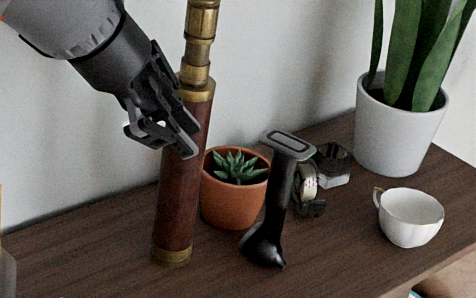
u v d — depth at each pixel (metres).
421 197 1.464
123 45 0.943
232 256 1.348
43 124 1.277
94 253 1.302
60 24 0.889
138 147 1.431
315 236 1.422
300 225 1.439
